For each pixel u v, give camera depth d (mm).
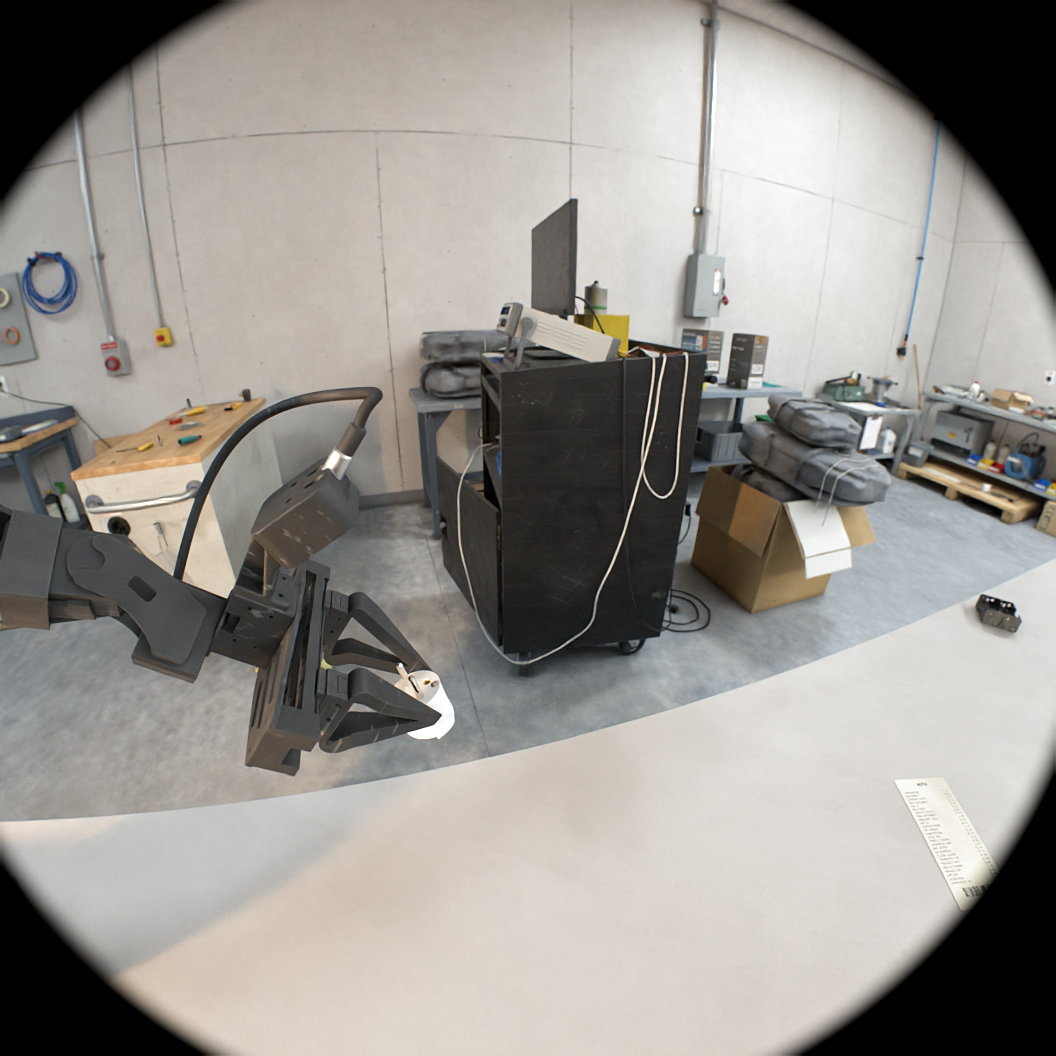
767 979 260
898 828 349
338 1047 231
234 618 231
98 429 2502
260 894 324
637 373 1255
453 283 2755
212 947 280
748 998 251
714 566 2297
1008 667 514
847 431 1735
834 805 382
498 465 1625
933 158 3127
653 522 1482
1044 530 2767
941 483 3435
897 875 310
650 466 1390
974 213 3299
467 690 1696
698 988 262
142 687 1639
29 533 172
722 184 2866
